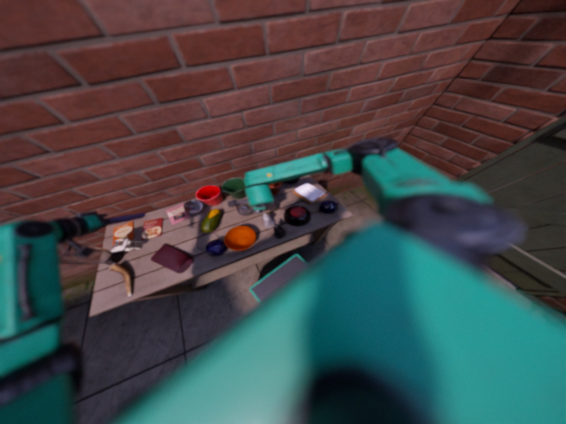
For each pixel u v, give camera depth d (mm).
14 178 467
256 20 374
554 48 560
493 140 784
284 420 70
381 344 83
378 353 81
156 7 309
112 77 366
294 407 71
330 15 413
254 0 345
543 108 633
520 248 898
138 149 527
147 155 556
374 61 566
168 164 619
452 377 74
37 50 303
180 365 913
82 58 328
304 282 105
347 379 73
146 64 368
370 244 118
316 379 76
